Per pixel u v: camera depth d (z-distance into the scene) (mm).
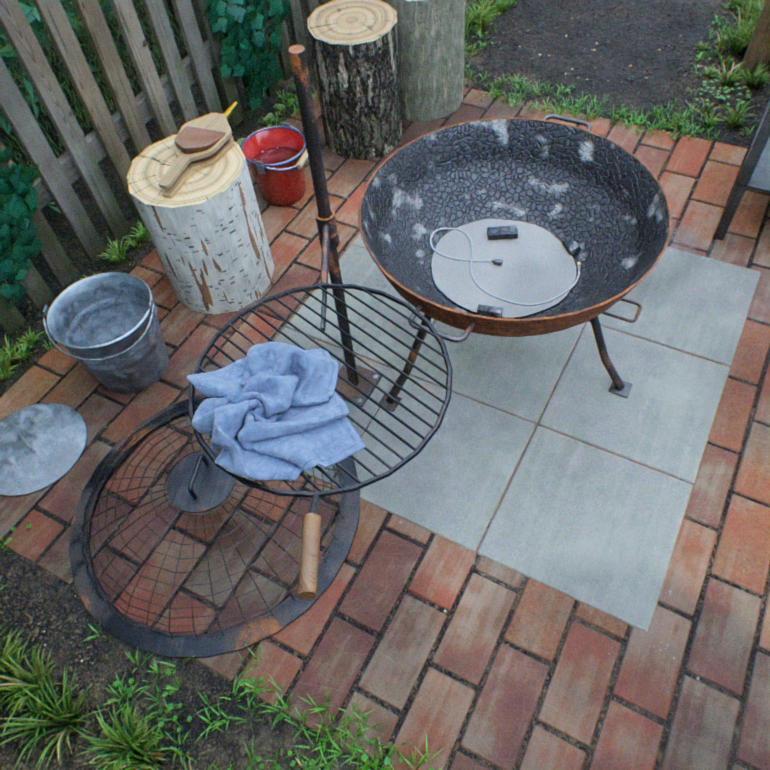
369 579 1578
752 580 1526
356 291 2124
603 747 1351
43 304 2104
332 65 2258
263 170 2233
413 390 1885
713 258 2116
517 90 2729
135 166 1897
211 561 1628
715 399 1807
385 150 2526
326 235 1406
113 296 1943
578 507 1649
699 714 1375
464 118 2644
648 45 2865
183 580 1610
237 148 1919
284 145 2389
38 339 2097
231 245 1938
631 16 3014
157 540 1672
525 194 1816
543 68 2820
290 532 1660
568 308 1596
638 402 1816
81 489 1769
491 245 1754
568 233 1760
